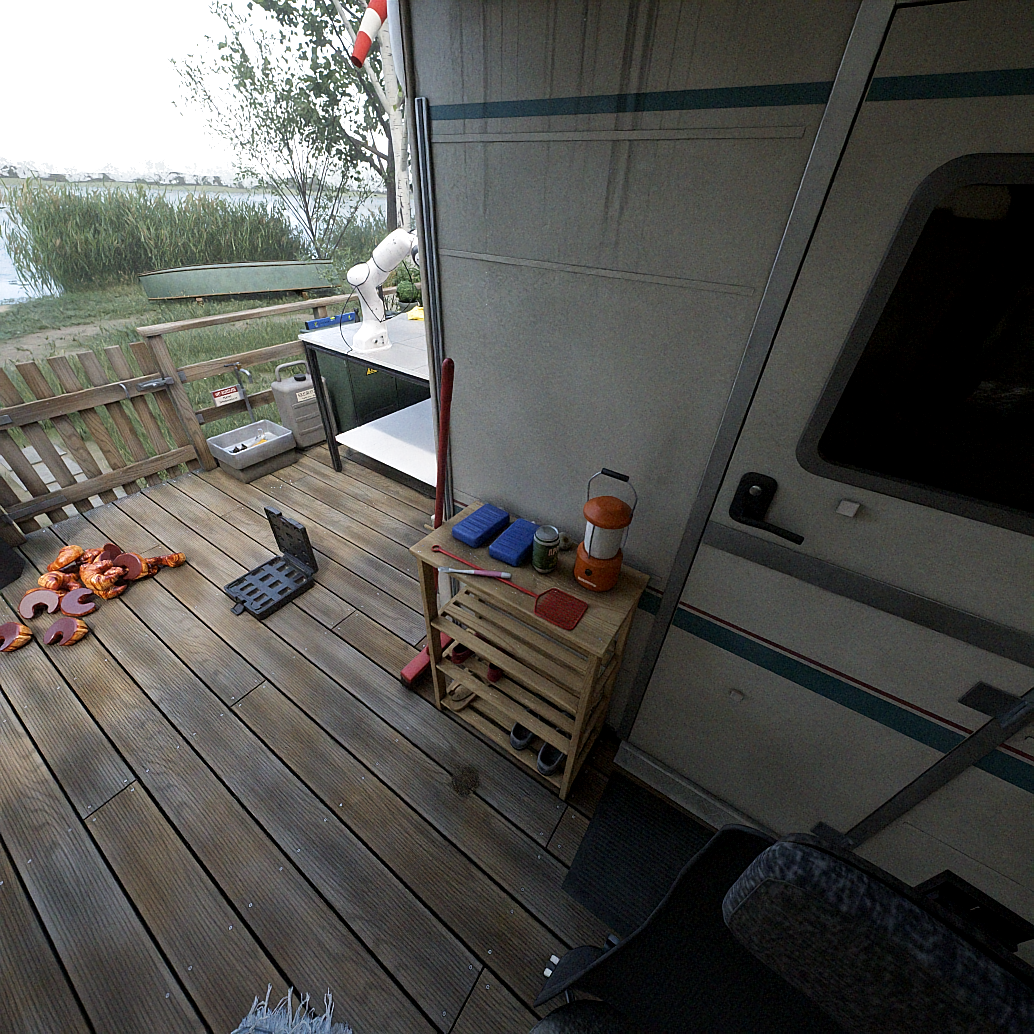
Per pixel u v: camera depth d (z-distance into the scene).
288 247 12.510
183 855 1.273
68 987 1.059
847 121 0.590
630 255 0.821
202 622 2.038
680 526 1.038
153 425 2.615
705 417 0.886
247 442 3.011
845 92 0.579
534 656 1.265
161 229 10.463
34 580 2.103
